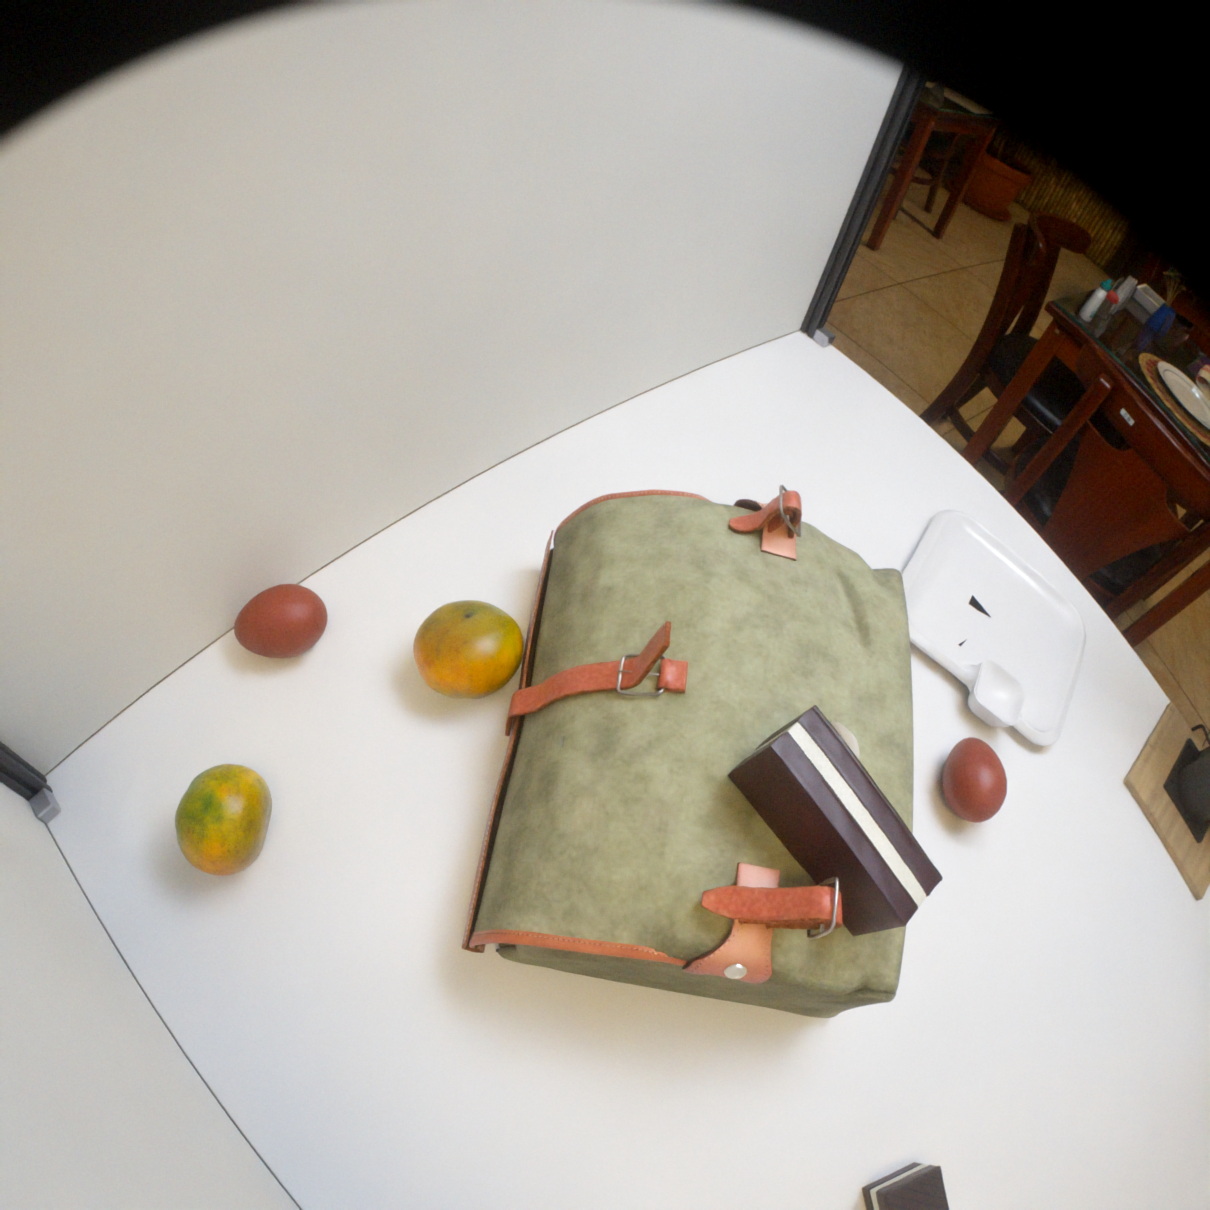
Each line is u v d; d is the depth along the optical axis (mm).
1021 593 675
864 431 726
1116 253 2283
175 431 408
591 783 469
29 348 282
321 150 281
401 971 568
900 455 721
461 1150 539
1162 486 880
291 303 377
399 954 570
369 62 236
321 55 218
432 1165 536
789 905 403
